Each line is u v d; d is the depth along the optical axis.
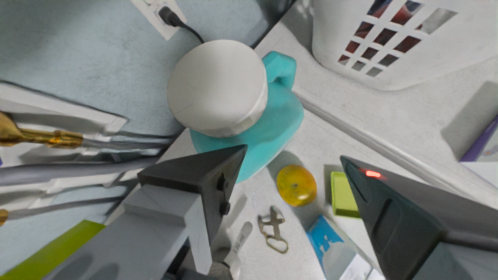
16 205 0.268
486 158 0.243
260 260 0.280
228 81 0.084
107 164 0.287
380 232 0.052
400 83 0.286
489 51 0.174
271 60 0.112
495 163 0.230
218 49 0.091
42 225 0.330
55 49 0.203
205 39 0.385
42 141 0.209
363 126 0.319
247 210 0.307
